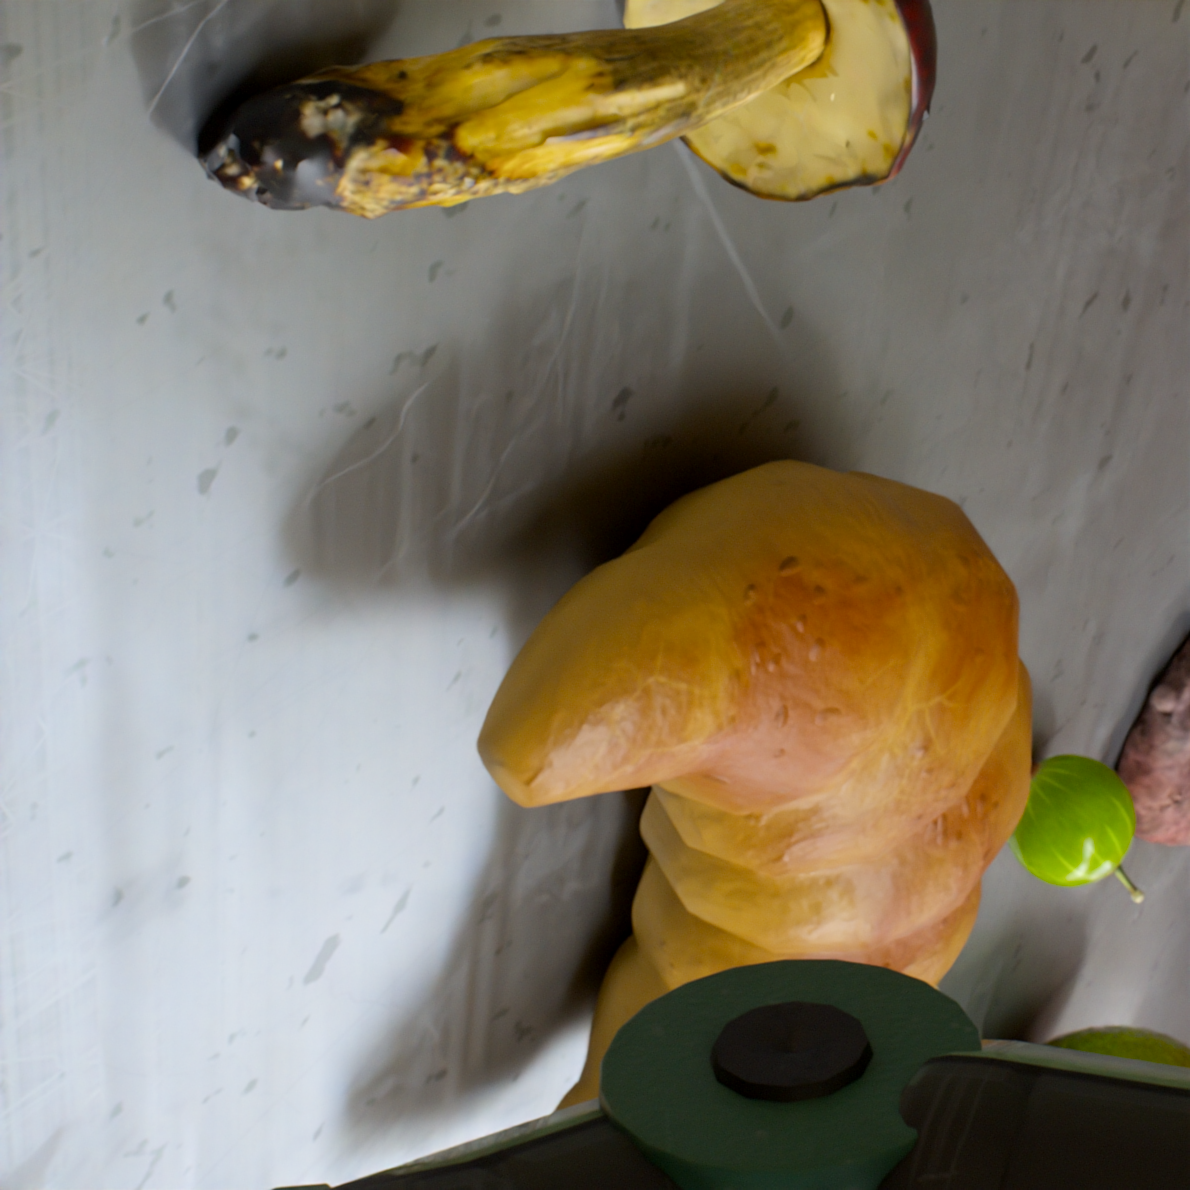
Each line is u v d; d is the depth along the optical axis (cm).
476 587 33.5
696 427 35.4
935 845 38.1
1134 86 39.7
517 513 33.3
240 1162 36.6
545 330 31.7
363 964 36.3
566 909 39.9
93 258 25.5
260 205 26.9
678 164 32.0
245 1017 34.8
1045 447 44.1
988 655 36.8
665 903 39.4
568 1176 9.2
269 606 30.5
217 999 34.0
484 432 31.9
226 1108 35.6
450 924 37.5
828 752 34.9
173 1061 34.0
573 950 40.8
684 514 34.3
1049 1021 60.5
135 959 32.2
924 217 37.1
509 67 26.4
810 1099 9.5
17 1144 32.4
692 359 34.5
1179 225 43.4
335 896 34.8
